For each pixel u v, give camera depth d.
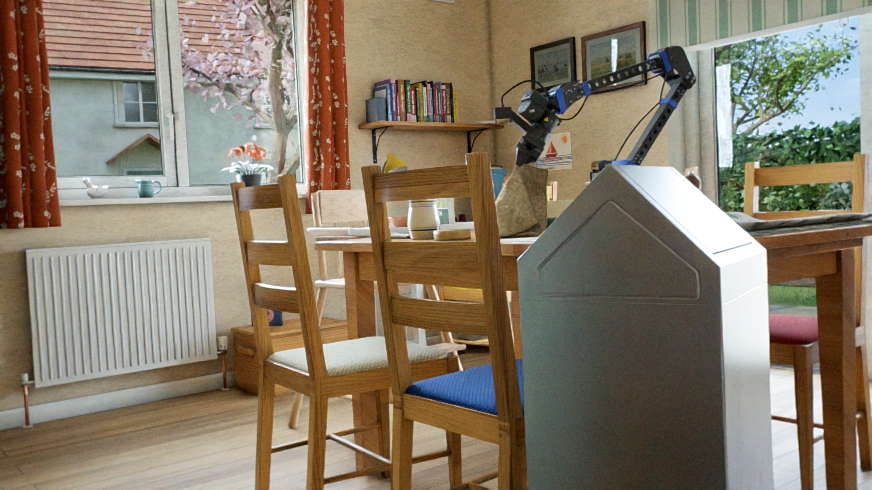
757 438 1.235
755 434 1.224
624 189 1.128
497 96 5.032
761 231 1.715
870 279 3.475
